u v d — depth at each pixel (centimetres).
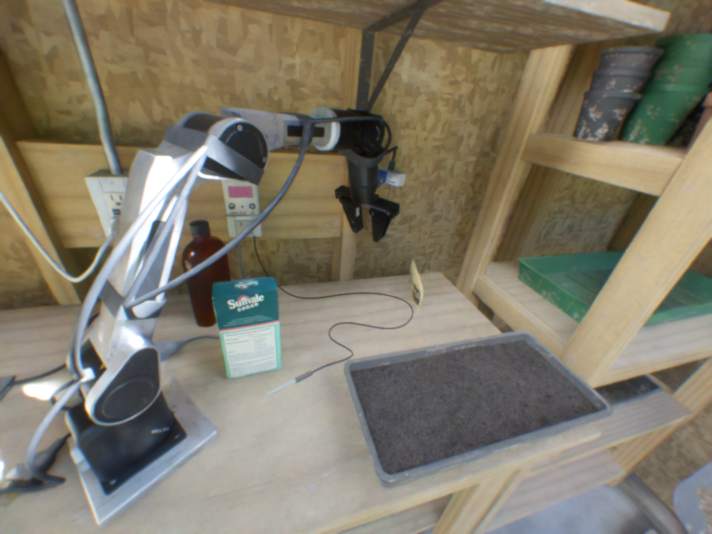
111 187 49.6
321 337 59.0
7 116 46.5
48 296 67.3
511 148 67.9
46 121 52.2
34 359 48.6
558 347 60.8
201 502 34.0
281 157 60.4
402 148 73.6
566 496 104.0
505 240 99.0
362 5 38.1
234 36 53.6
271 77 58.4
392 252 89.3
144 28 49.8
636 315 46.8
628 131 69.0
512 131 67.3
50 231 54.0
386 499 35.9
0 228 58.2
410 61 64.1
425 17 40.5
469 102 72.5
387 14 40.9
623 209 110.4
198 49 53.1
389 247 88.1
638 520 110.1
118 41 49.7
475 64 68.3
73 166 51.4
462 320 67.8
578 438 45.1
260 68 57.1
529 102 62.6
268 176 61.6
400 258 91.4
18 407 41.5
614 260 94.1
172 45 51.9
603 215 108.9
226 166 28.3
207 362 51.2
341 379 50.6
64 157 50.4
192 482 35.6
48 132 53.0
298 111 62.8
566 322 67.5
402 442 37.9
